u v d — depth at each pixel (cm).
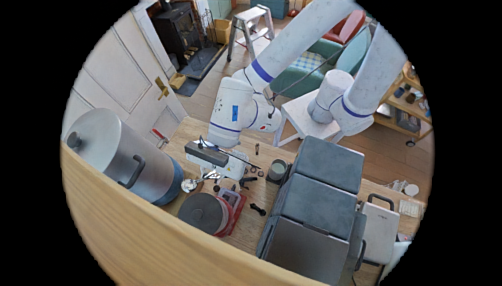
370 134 190.8
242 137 94.6
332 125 100.2
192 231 10.6
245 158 50.2
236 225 76.4
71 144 31.2
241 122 47.3
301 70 155.8
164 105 111.0
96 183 11.3
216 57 255.5
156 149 55.8
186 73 244.5
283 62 50.0
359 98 60.8
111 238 9.7
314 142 50.4
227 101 43.4
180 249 9.4
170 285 8.6
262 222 76.4
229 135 46.5
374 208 64.3
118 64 70.5
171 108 119.0
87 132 35.3
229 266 9.0
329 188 44.7
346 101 67.9
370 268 64.8
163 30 199.9
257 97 54.1
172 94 114.9
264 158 88.9
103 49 59.4
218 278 8.7
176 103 122.5
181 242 9.6
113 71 69.4
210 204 44.8
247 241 73.5
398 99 144.5
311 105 100.2
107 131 35.9
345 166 46.9
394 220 61.5
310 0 275.1
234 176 50.8
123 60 72.2
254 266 9.0
